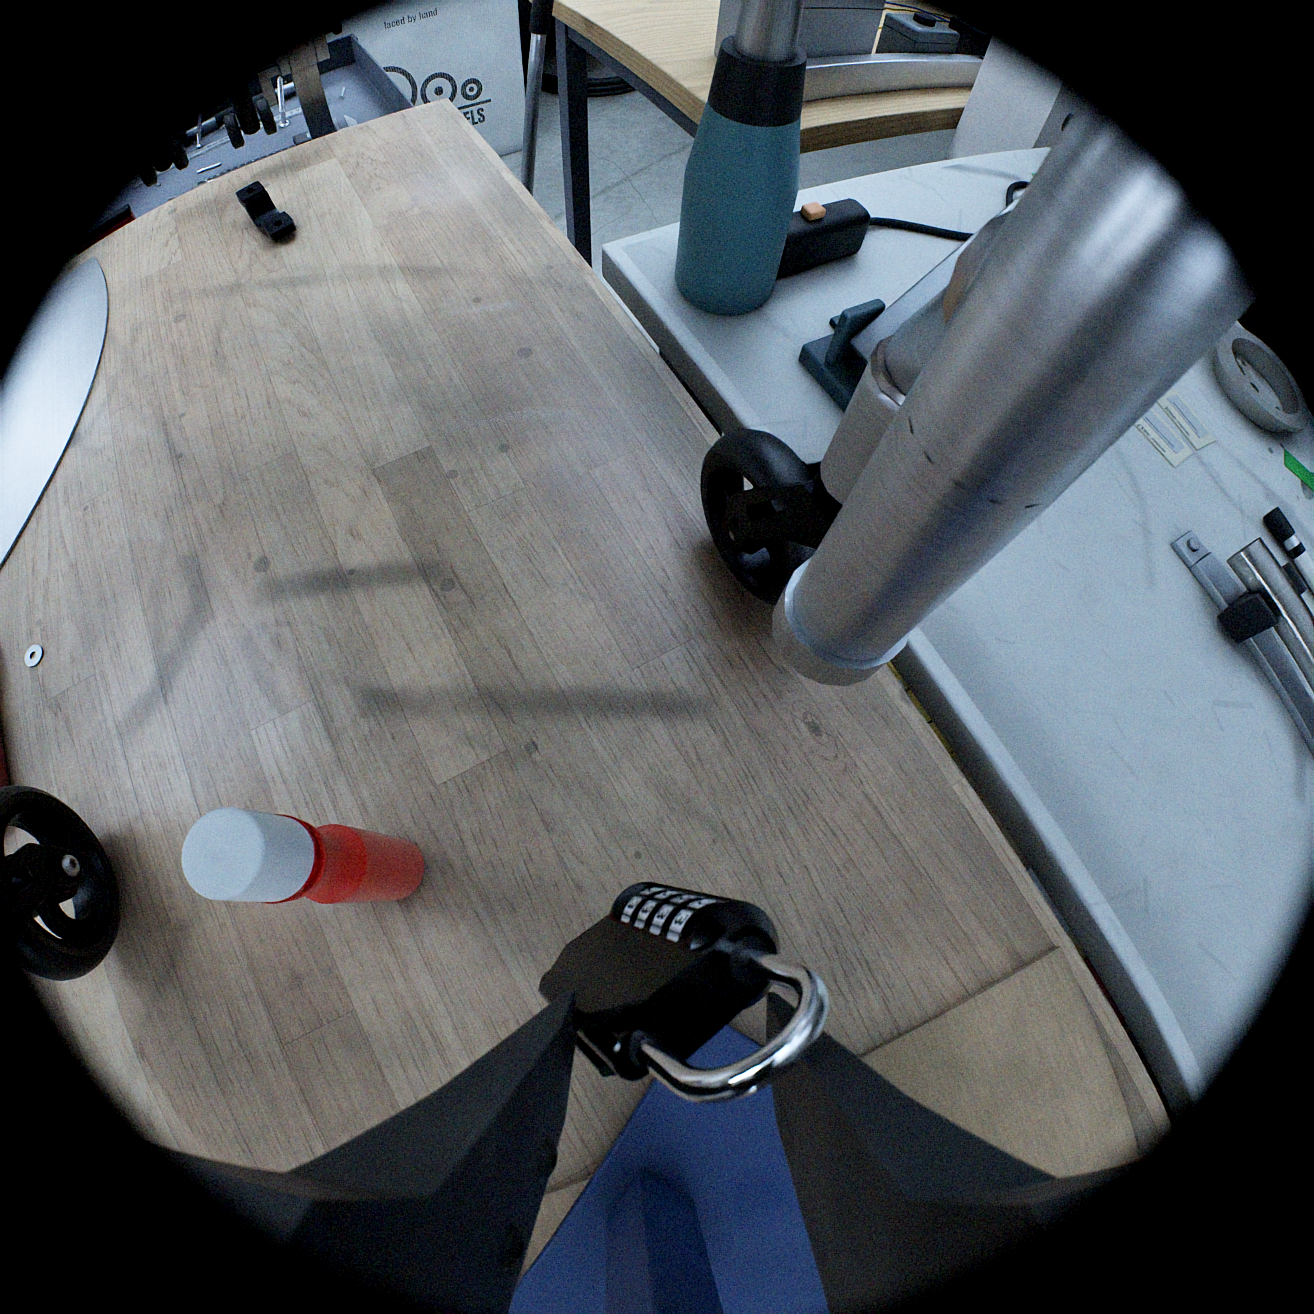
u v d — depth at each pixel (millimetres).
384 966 295
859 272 493
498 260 474
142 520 376
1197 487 436
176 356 427
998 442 84
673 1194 246
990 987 301
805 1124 81
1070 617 386
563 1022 96
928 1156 59
